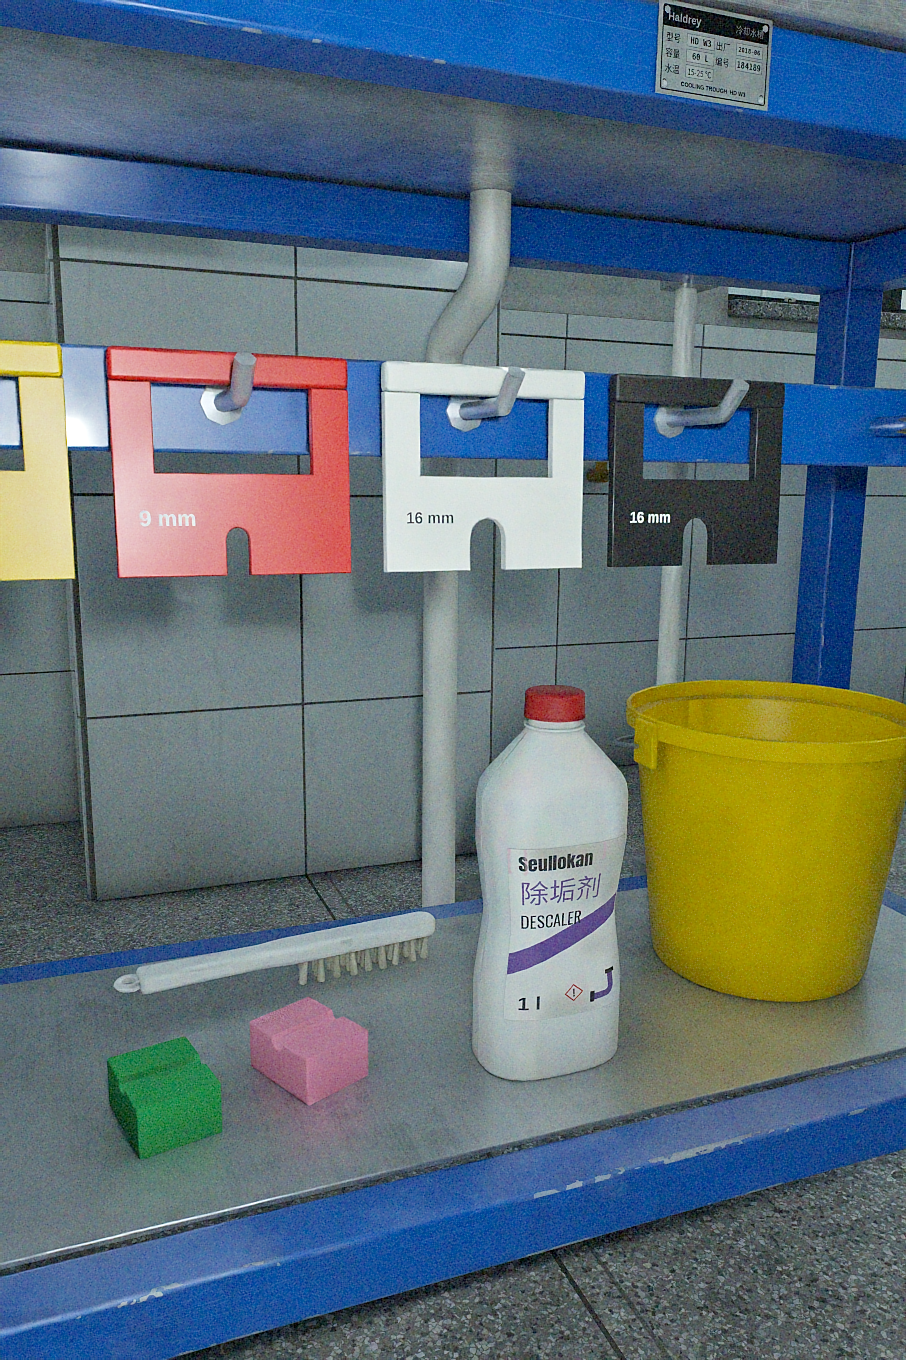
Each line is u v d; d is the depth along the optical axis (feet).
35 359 1.206
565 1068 2.144
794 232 2.917
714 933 2.463
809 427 1.728
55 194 2.249
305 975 2.517
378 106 1.967
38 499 1.233
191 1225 2.749
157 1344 1.604
